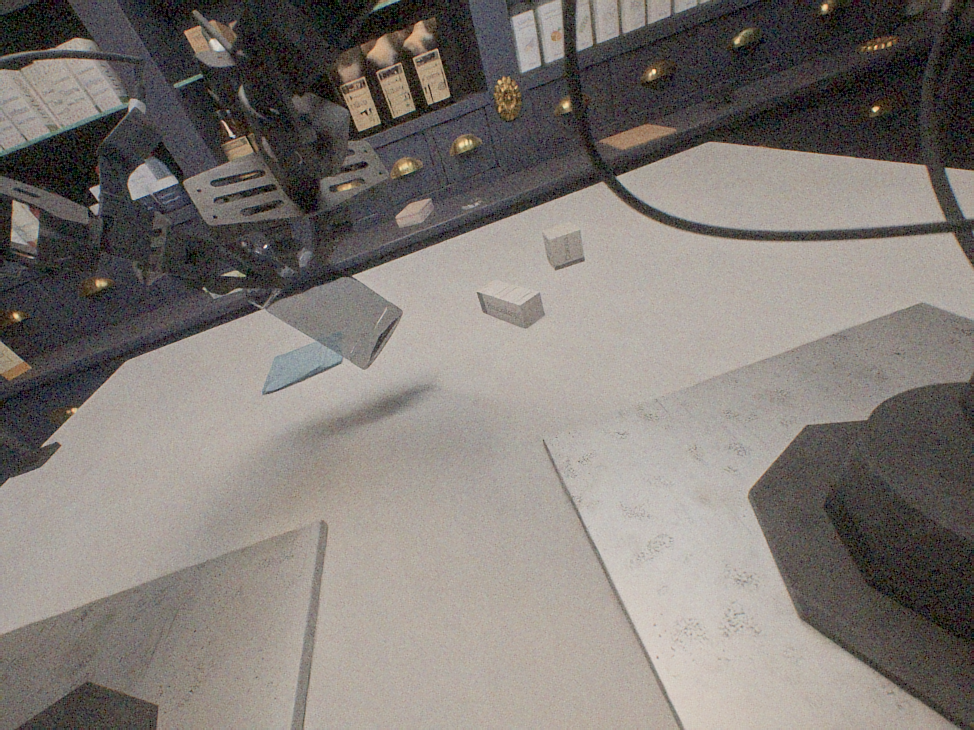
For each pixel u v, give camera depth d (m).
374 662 0.307
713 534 0.293
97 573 0.475
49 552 0.534
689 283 0.574
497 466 0.420
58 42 1.142
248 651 0.329
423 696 0.281
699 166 0.928
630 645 0.268
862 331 0.396
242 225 0.311
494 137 1.213
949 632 0.212
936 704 0.196
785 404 0.358
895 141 1.233
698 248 0.643
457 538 0.369
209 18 1.173
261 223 0.314
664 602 0.269
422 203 1.188
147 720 0.301
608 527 0.320
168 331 1.110
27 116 1.018
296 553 0.392
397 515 0.409
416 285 0.880
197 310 1.135
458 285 0.812
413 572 0.356
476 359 0.586
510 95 1.146
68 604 0.450
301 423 0.593
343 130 0.270
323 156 0.263
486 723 0.259
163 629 0.370
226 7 1.167
